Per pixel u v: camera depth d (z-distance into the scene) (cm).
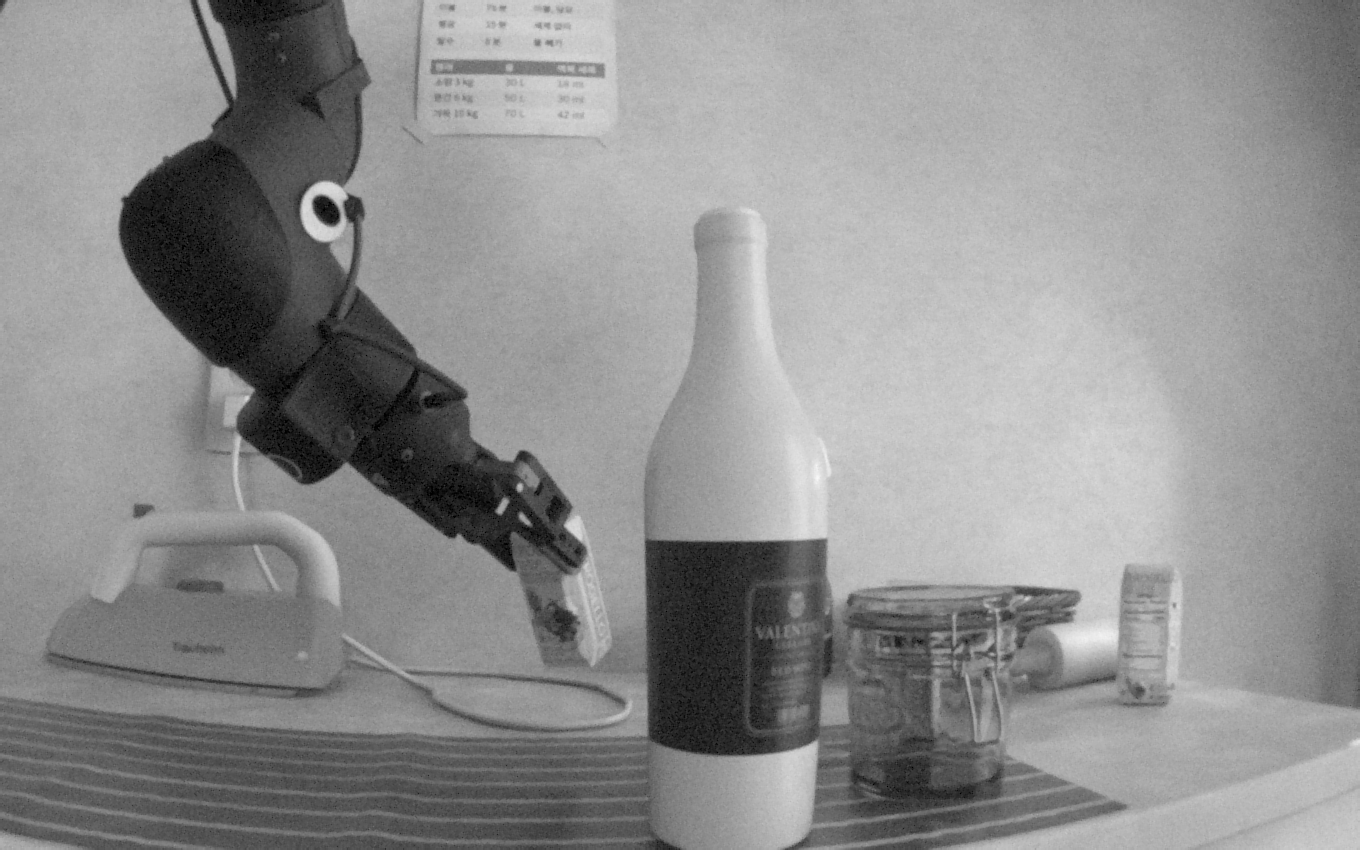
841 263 87.8
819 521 35.2
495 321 83.9
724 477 34.2
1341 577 87.8
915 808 36.7
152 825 32.3
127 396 79.8
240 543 68.3
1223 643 84.9
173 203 39.4
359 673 74.5
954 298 88.3
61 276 81.0
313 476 45.6
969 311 88.3
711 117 89.3
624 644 80.0
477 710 61.5
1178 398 89.2
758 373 36.5
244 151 43.1
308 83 48.8
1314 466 89.9
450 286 84.1
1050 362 88.2
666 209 87.1
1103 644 59.6
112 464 78.6
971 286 88.8
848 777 42.7
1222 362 90.6
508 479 48.6
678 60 90.1
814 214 88.4
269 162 43.8
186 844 30.8
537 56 88.6
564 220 86.1
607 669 79.5
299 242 43.5
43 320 80.1
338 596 68.8
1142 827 31.4
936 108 92.0
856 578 82.7
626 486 82.4
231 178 40.9
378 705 61.7
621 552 81.4
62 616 66.3
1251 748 36.9
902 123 91.2
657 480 36.3
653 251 86.3
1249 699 47.2
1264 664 85.0
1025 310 88.9
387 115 86.4
